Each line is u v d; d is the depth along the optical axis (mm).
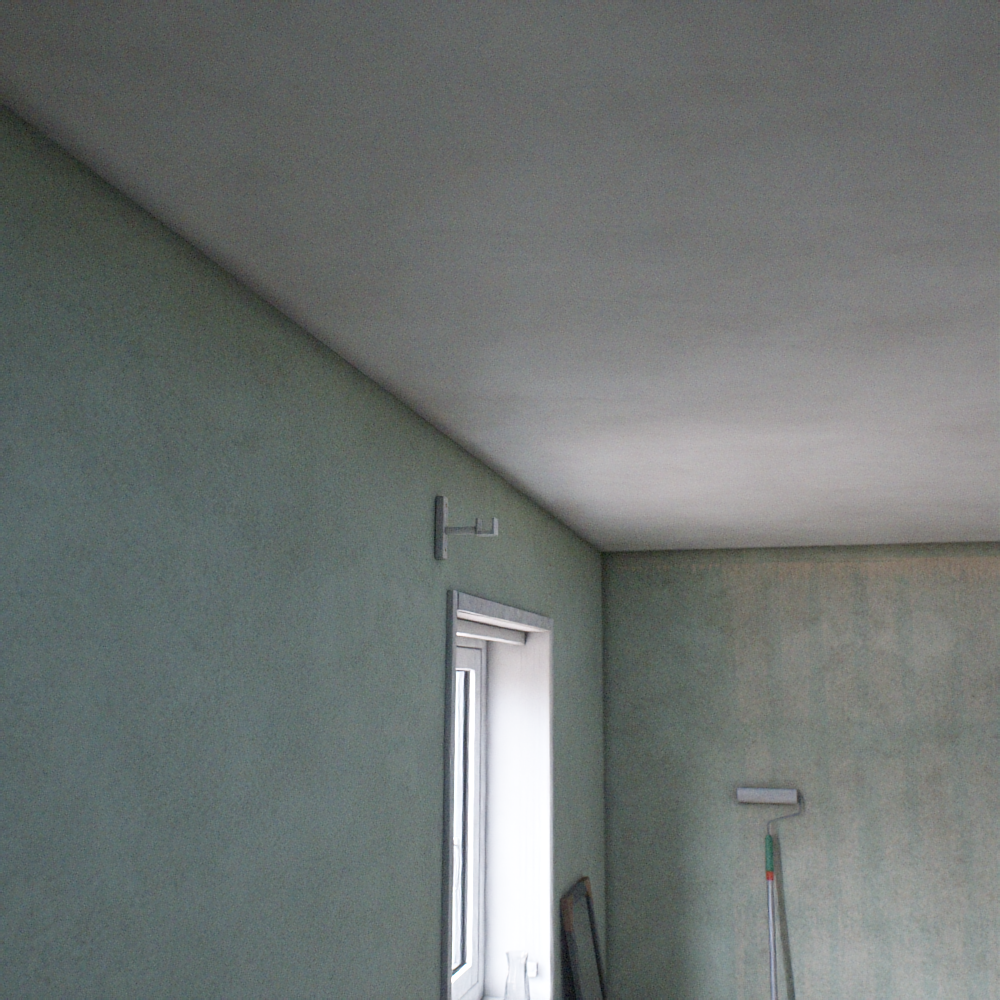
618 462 2620
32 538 1019
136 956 1155
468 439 2383
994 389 1951
